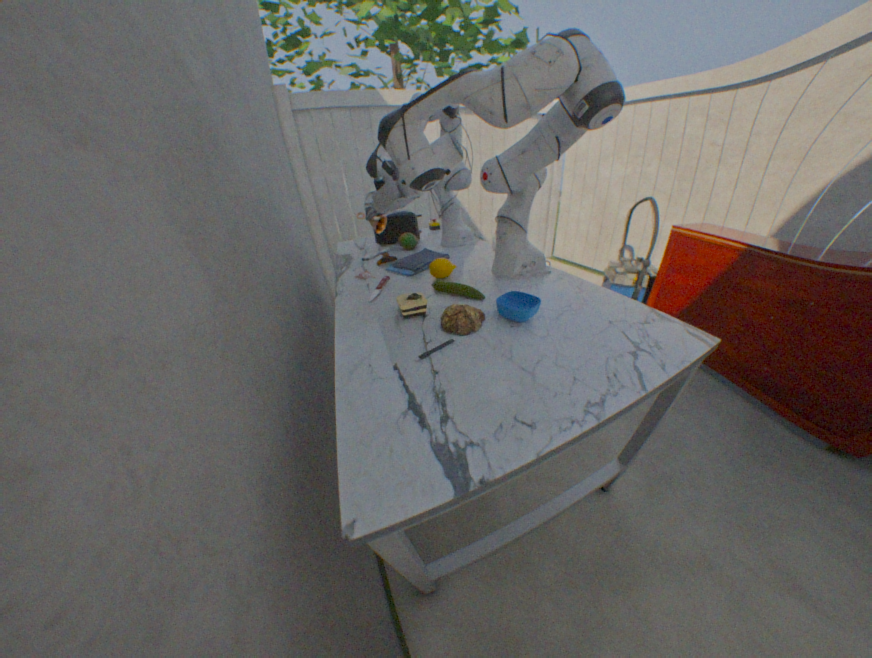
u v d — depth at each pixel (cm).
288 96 153.1
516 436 33.0
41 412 9.5
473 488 27.5
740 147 125.2
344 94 167.9
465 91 41.1
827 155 95.1
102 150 16.2
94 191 15.1
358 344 56.1
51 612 8.4
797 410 80.6
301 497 40.1
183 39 32.2
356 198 209.0
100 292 14.7
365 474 29.9
